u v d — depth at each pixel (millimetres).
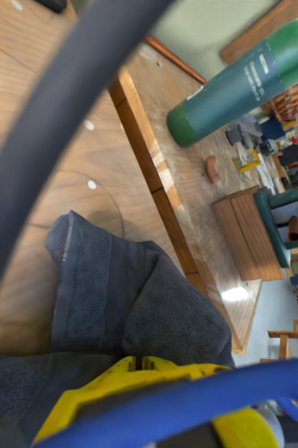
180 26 451
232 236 417
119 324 144
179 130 362
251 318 416
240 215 396
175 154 367
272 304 3639
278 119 1330
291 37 256
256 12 503
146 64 383
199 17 449
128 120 349
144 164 355
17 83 153
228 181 568
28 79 161
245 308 406
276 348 3143
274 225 387
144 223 217
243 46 577
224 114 327
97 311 131
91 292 130
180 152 385
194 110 338
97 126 205
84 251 129
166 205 356
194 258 351
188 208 345
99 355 130
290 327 4113
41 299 125
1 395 90
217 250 384
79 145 181
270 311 3440
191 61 583
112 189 196
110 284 141
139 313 146
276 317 3598
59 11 205
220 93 312
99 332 132
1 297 111
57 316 117
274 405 2174
